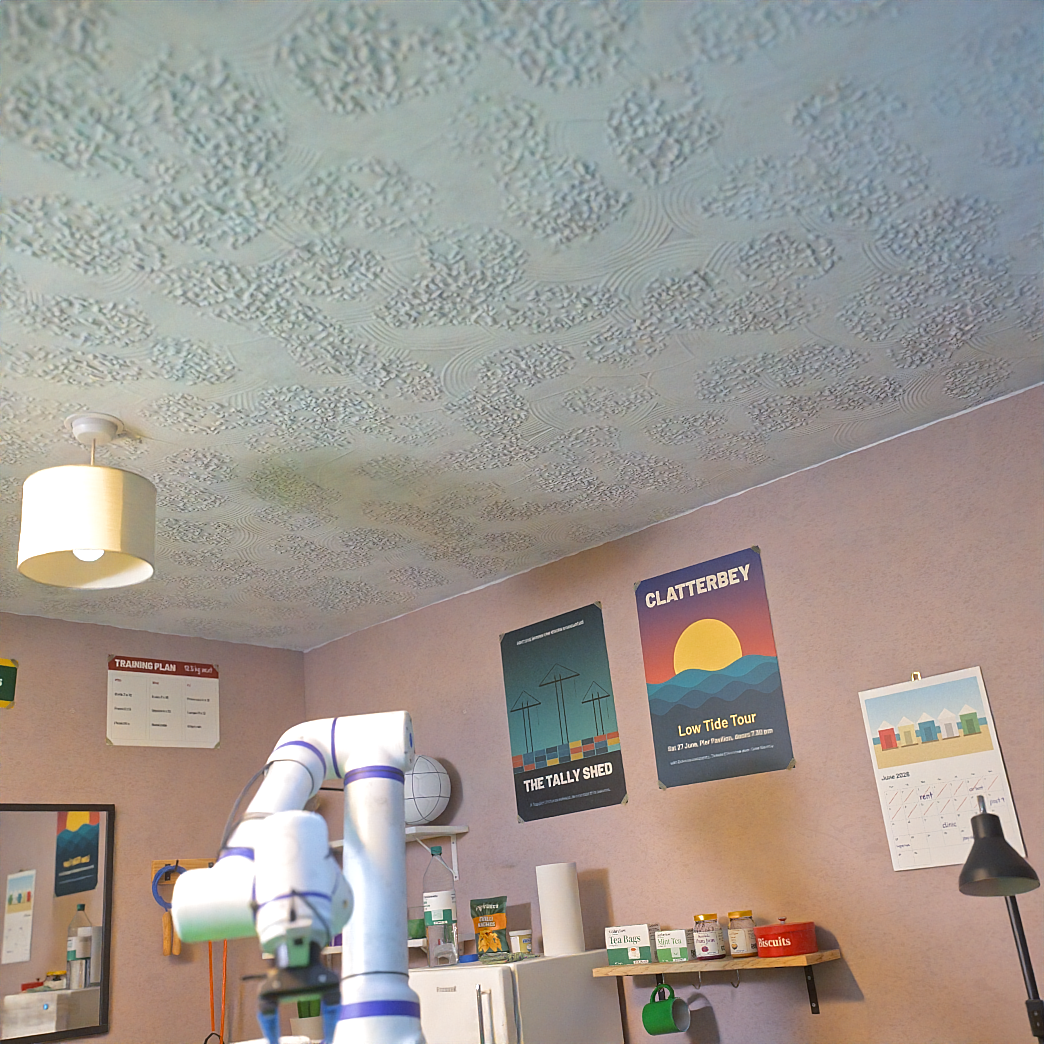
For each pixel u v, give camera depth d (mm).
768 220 1769
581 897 3048
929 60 1454
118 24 1264
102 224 1608
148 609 3452
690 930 2713
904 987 2411
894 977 2430
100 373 2020
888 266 1939
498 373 2178
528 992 2623
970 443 2562
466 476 2671
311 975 1371
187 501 2640
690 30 1360
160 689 3635
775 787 2720
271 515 2785
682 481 2850
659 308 1996
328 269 1776
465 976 2645
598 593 3231
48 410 2137
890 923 2460
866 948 2485
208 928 1534
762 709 2786
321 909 1412
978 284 2031
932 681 2505
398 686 3742
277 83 1378
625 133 1535
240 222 1634
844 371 2325
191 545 2938
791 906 2627
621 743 3064
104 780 3392
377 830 1987
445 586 3533
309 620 3757
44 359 1953
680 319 2045
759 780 2753
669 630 3030
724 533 2975
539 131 1512
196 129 1438
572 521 3058
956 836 2395
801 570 2794
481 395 2261
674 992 2792
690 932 2710
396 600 3626
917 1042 2368
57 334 1879
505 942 3034
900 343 2226
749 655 2844
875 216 1788
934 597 2546
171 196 1565
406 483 2676
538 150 1550
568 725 3203
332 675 3998
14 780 3184
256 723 3884
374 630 3889
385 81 1394
